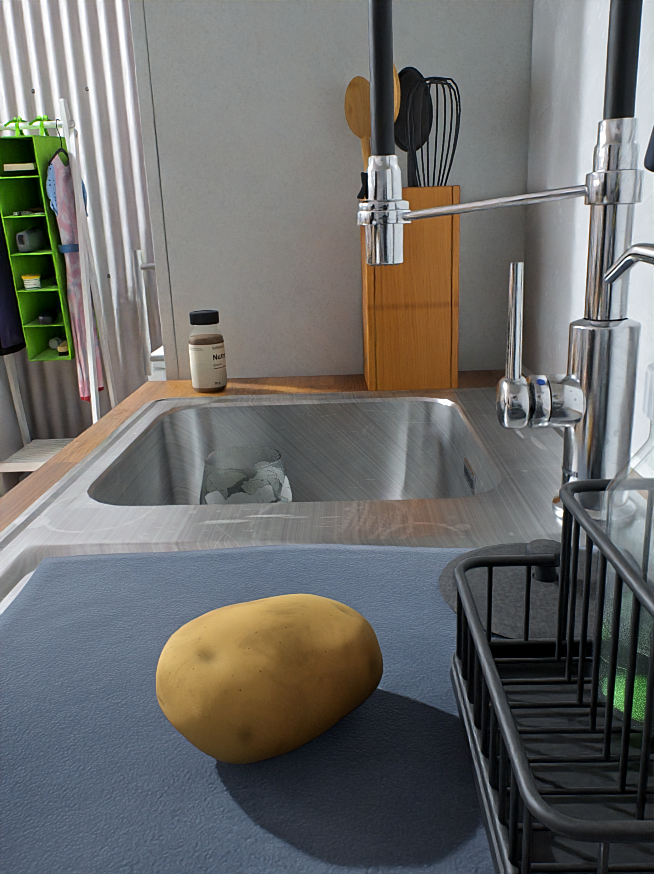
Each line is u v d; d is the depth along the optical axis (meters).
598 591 0.250
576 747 0.271
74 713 0.310
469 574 0.404
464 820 0.247
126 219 3.139
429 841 0.239
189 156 0.924
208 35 0.886
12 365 3.145
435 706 0.306
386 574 0.419
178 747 0.286
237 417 0.849
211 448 0.856
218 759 0.260
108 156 3.081
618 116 0.421
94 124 3.048
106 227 3.161
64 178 2.769
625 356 0.446
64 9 2.927
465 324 0.970
